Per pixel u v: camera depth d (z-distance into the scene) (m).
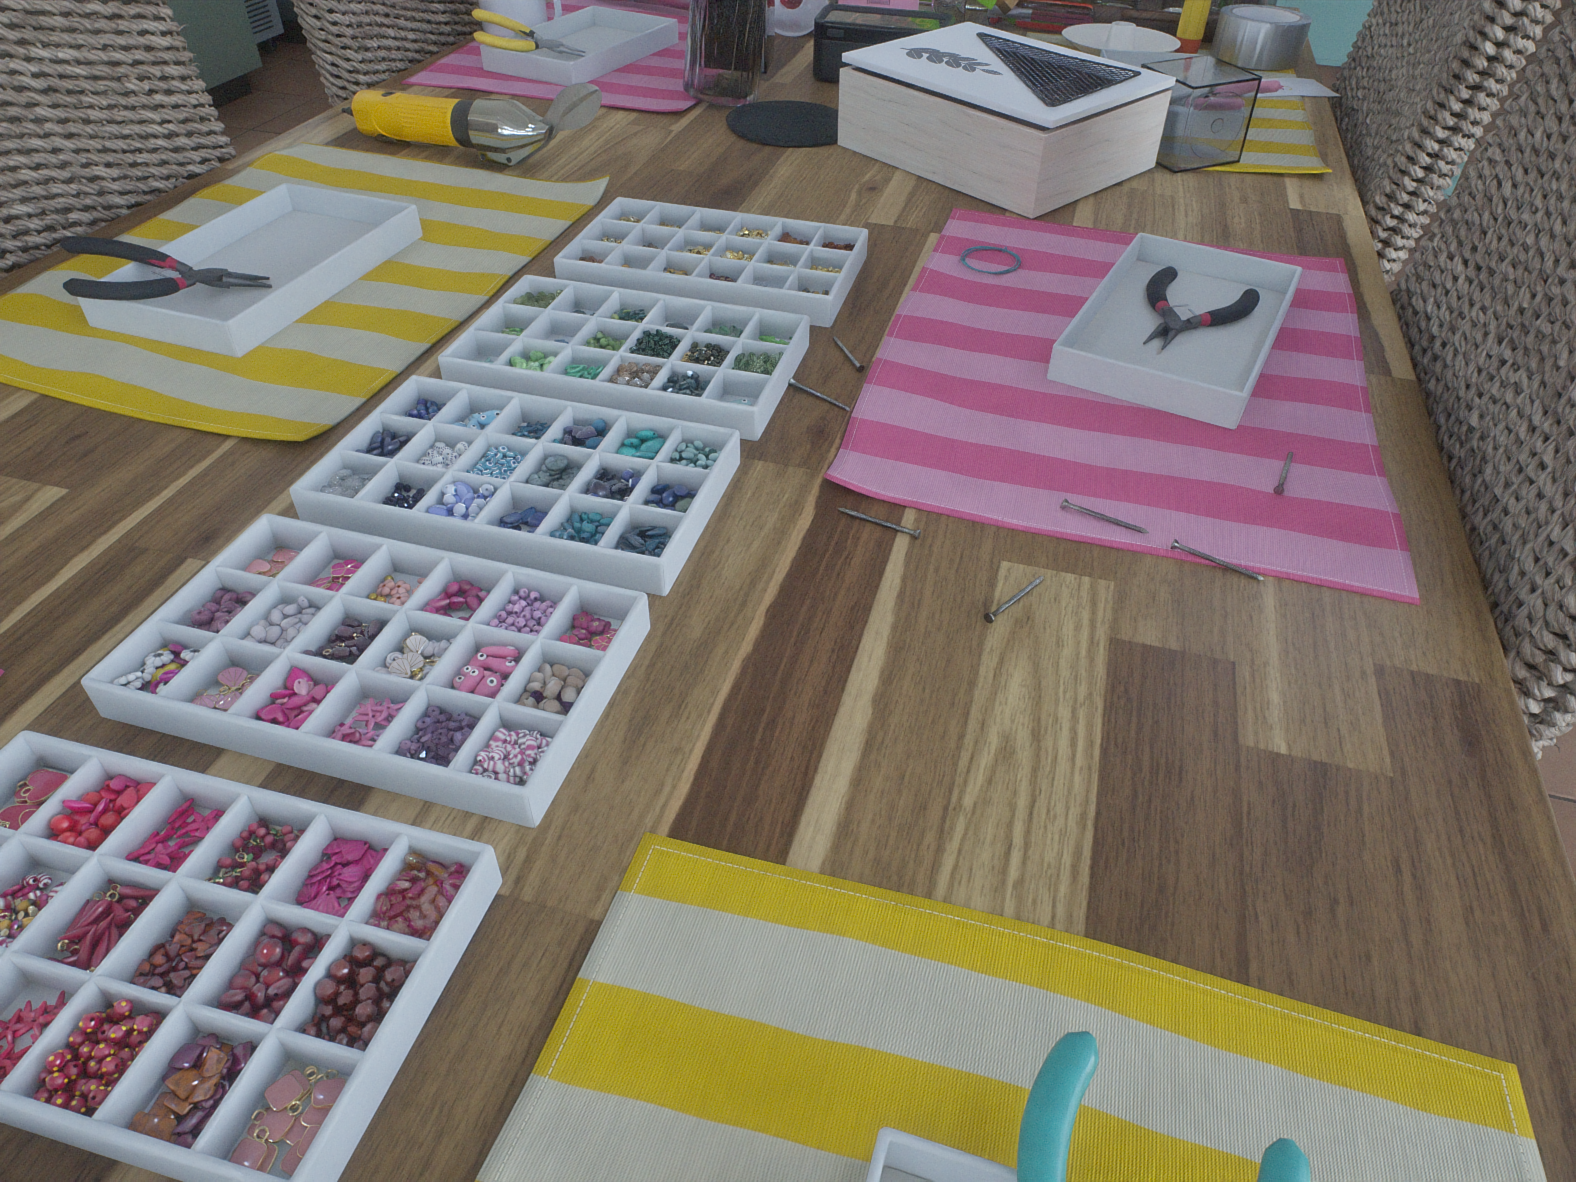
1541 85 0.732
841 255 0.804
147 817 0.410
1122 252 0.861
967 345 0.738
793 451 0.637
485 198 0.911
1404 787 0.457
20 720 0.465
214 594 0.512
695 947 0.390
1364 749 0.473
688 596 0.537
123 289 0.696
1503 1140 0.345
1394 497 0.618
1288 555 0.572
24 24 0.808
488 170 0.955
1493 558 0.614
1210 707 0.489
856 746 0.466
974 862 0.423
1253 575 0.557
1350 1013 0.379
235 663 0.486
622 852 0.422
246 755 0.454
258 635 0.487
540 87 1.140
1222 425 0.667
